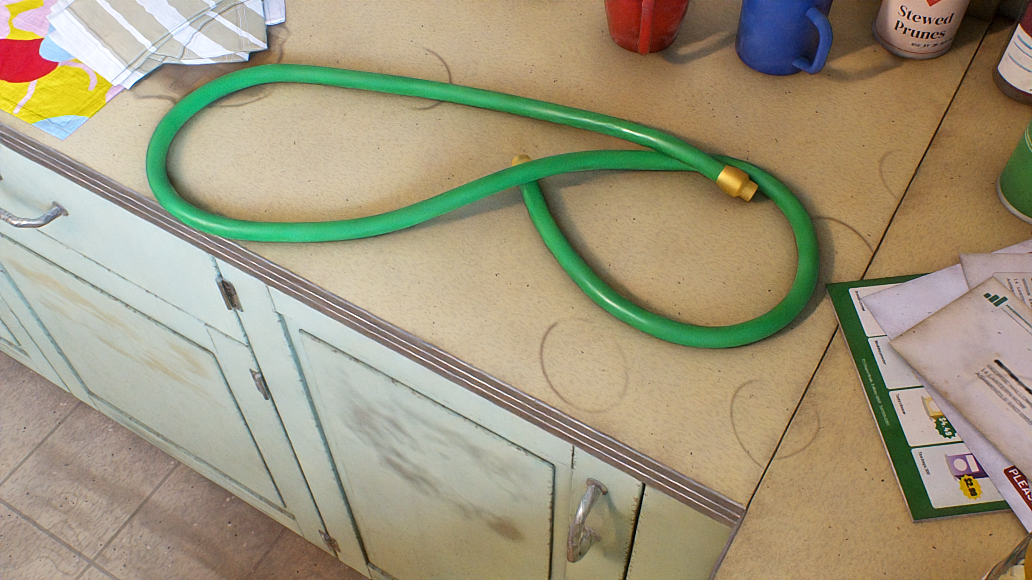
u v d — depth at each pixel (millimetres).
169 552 1618
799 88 935
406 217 822
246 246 832
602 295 779
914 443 715
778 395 743
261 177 877
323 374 967
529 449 846
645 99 929
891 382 745
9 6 1017
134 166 886
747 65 950
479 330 780
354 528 1312
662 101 927
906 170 873
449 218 847
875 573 663
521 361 763
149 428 1543
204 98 917
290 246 831
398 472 1057
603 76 948
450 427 893
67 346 1436
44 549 1624
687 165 855
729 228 837
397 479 1075
